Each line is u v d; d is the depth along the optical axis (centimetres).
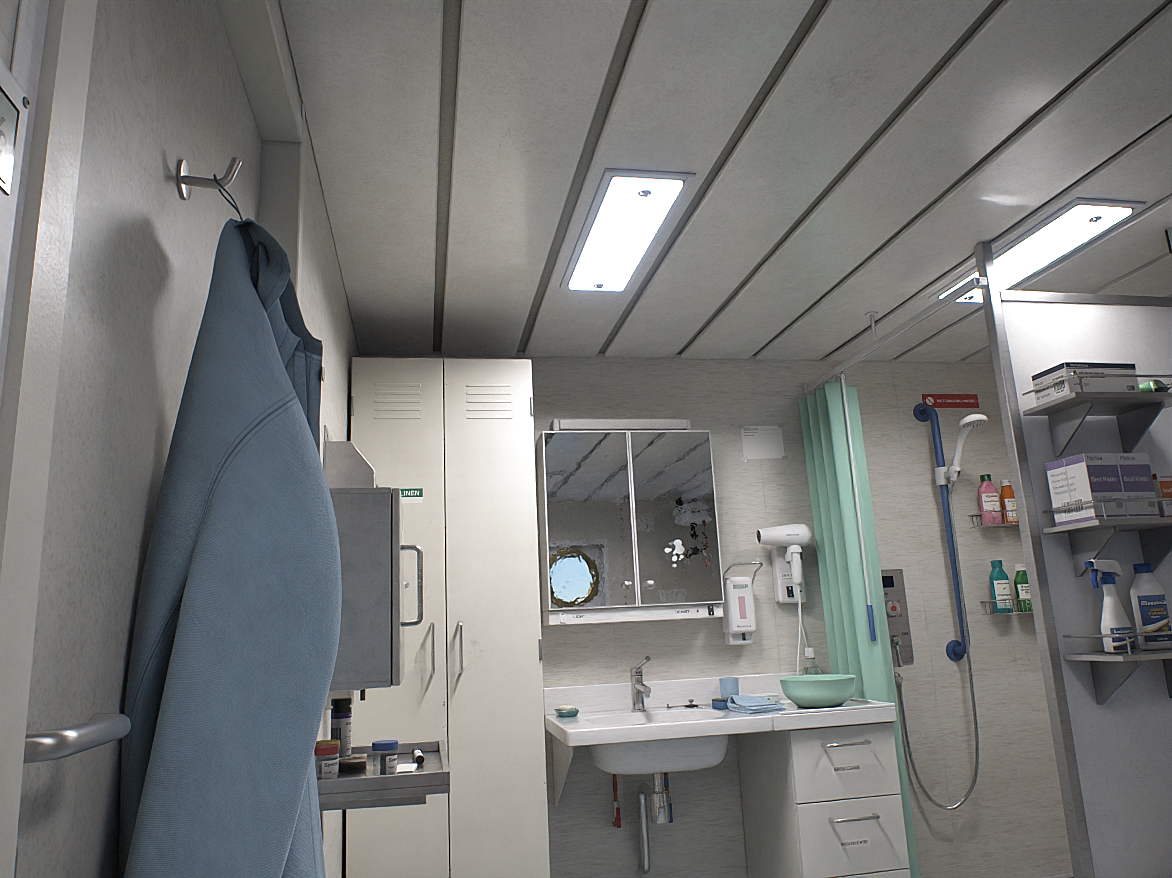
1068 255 249.3
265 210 147.8
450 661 241.6
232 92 126.7
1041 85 164.1
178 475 85.4
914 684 312.9
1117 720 208.3
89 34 54.4
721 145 180.4
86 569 71.1
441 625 243.4
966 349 330.8
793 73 157.4
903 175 196.2
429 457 254.0
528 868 232.7
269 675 81.3
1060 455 220.5
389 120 165.9
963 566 327.8
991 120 175.4
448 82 158.1
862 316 288.5
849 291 265.6
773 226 219.0
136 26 83.8
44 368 48.0
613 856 279.6
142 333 85.8
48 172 48.5
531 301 261.5
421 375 259.3
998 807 308.0
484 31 142.5
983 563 329.7
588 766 284.8
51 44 49.7
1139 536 221.0
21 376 45.2
